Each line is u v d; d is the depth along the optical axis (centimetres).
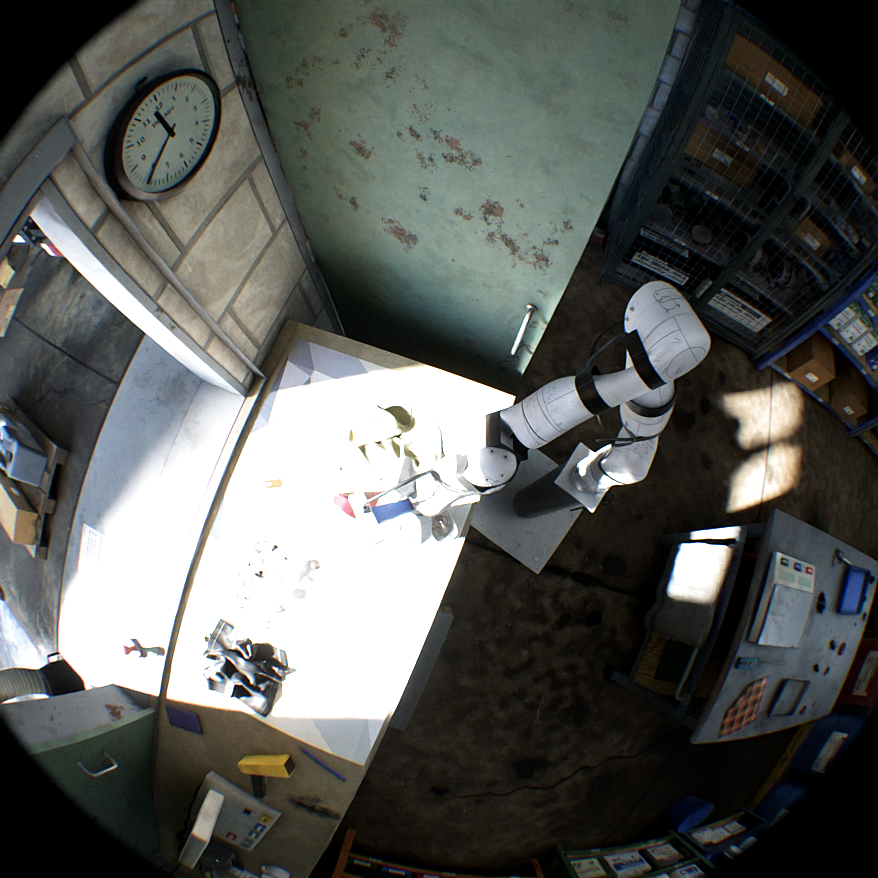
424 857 130.8
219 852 51.7
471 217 67.0
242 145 56.5
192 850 33.6
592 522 183.9
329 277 110.0
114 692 70.4
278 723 76.4
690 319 42.1
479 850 132.8
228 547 87.5
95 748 40.5
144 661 78.2
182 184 45.3
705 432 195.3
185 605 83.4
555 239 63.1
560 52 30.4
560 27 26.5
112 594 82.5
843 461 190.4
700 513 184.2
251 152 59.9
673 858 81.3
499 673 166.0
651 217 165.5
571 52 29.8
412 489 71.6
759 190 132.5
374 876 102.8
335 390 97.3
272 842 62.4
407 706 140.9
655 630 136.8
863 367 136.0
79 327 212.6
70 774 24.3
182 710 74.2
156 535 87.6
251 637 82.2
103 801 31.1
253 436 94.4
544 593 175.7
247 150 58.5
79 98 16.7
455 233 73.0
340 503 84.4
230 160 56.0
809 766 82.1
